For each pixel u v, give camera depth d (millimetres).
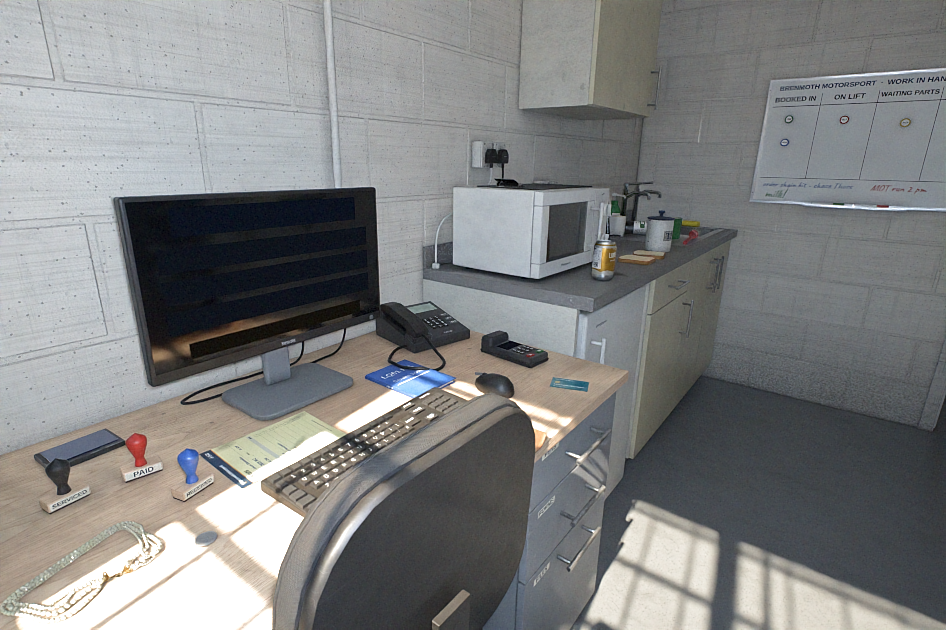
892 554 1680
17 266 846
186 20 976
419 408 1008
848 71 2358
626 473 2098
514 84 1873
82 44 858
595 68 1713
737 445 2320
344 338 1353
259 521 720
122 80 912
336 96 1242
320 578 429
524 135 1992
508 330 1500
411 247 1598
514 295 1459
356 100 1326
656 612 1450
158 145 978
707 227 2832
